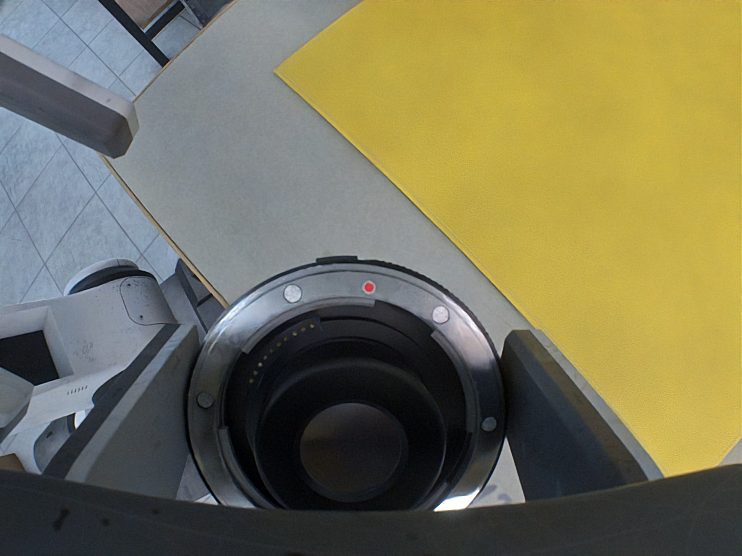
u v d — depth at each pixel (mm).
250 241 282
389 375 78
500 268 256
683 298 237
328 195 280
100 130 69
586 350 242
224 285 280
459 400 100
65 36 1350
